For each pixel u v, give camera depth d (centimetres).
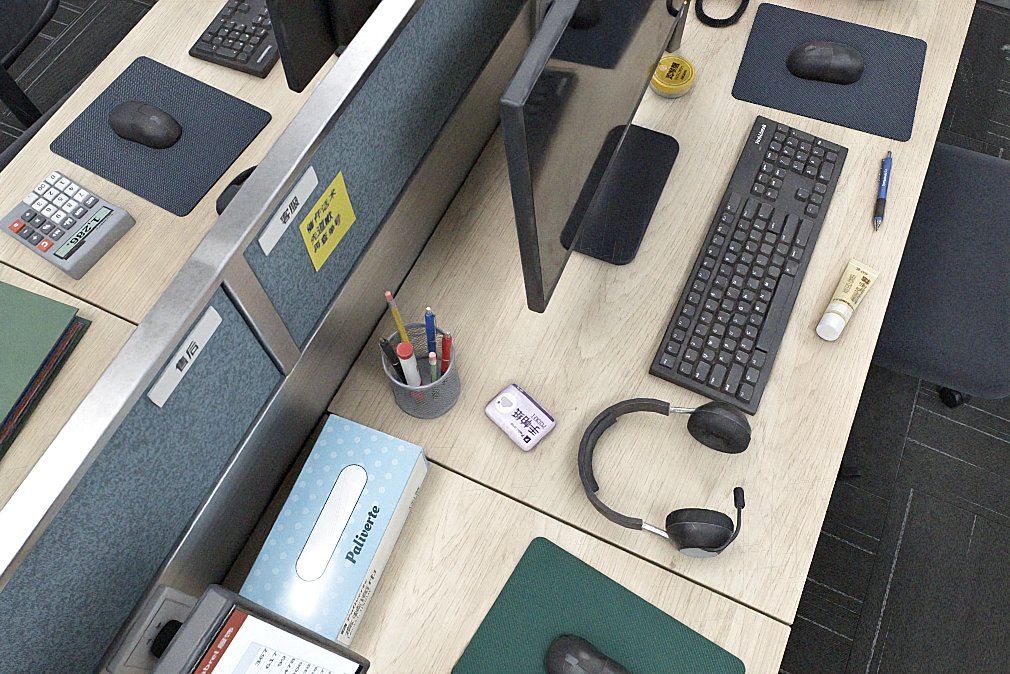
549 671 81.2
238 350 73.2
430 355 80.1
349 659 67.5
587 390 96.9
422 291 103.5
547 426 92.8
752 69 118.9
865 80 117.5
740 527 82.7
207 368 69.5
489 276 104.3
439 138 97.5
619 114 93.7
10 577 55.2
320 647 60.3
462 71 97.2
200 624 44.9
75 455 57.8
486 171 111.9
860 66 115.7
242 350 73.9
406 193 94.3
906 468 168.2
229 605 45.5
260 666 51.9
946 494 165.5
